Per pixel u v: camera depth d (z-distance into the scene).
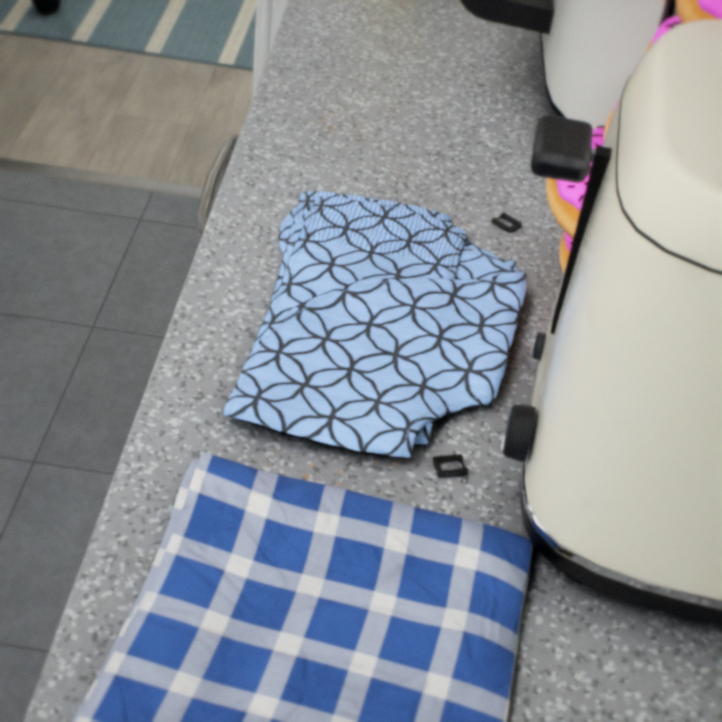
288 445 0.575
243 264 0.674
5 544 1.679
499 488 0.568
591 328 0.465
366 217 0.702
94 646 0.484
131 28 2.788
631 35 0.709
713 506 0.474
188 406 0.588
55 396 1.899
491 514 0.555
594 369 0.467
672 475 0.470
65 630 0.488
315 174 0.746
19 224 2.213
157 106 2.555
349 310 0.636
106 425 1.863
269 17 2.033
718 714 0.488
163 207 2.293
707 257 0.418
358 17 0.905
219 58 2.725
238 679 0.472
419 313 0.636
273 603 0.500
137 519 0.534
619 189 0.448
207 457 0.539
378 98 0.821
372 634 0.494
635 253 0.435
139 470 0.555
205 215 0.834
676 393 0.449
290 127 0.783
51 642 1.570
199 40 2.777
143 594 0.498
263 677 0.474
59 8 2.826
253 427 0.582
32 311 2.041
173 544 0.515
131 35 2.764
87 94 2.564
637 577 0.506
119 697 0.459
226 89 2.633
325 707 0.467
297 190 0.732
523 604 0.513
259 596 0.502
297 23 0.889
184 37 2.781
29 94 2.543
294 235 0.688
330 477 0.563
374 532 0.524
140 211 2.277
